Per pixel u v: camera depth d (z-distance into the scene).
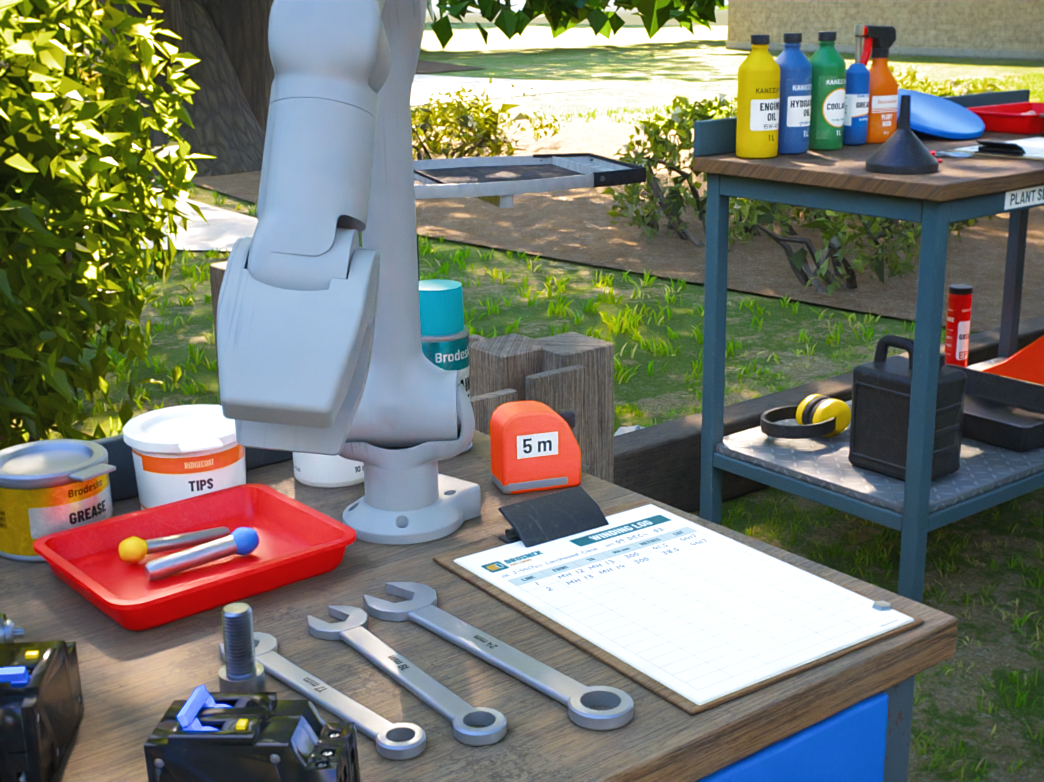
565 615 1.034
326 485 1.324
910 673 1.008
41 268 2.560
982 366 3.524
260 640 0.999
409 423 1.177
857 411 2.771
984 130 3.184
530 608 1.051
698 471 3.279
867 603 1.045
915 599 2.616
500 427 1.284
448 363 1.380
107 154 3.378
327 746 0.772
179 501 1.210
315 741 0.776
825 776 0.969
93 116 2.747
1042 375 3.259
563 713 0.906
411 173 1.124
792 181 2.626
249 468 1.378
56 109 2.830
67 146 2.622
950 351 3.344
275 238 0.797
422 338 1.372
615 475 3.112
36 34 2.696
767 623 1.015
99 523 1.163
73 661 0.894
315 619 1.030
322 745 0.773
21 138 2.573
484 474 1.355
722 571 1.106
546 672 0.944
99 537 1.159
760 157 2.753
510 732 0.884
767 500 3.320
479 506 1.246
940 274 2.448
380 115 1.092
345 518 1.219
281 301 0.780
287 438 0.824
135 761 0.858
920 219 2.441
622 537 1.178
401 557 1.160
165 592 1.026
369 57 0.811
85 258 2.720
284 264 0.795
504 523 1.229
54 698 0.844
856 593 1.066
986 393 3.244
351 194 0.812
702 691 0.919
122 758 0.862
